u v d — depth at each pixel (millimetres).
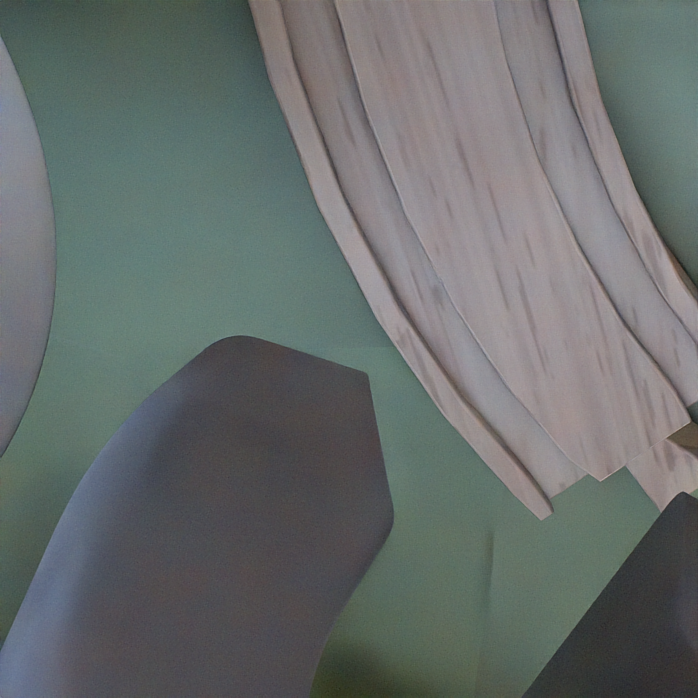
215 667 109
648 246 239
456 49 217
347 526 129
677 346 254
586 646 166
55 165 234
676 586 144
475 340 249
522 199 232
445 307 245
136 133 233
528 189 231
